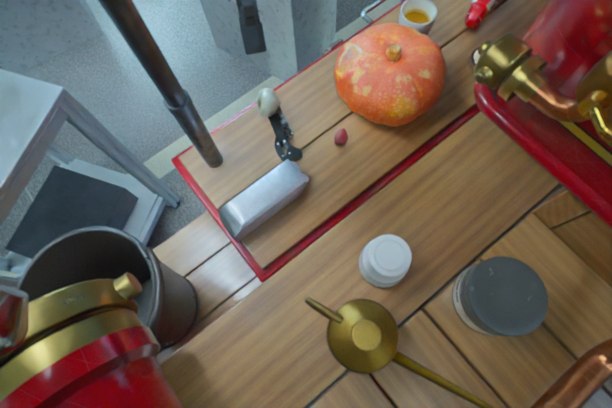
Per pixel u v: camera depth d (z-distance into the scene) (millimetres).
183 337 832
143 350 400
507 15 737
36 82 825
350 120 676
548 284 503
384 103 596
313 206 627
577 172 418
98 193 1263
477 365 475
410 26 670
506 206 539
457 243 525
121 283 427
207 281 896
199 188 660
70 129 1638
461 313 478
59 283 667
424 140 658
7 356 347
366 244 529
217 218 641
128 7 344
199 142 568
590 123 369
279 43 1454
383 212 543
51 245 613
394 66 593
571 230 499
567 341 480
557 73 366
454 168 560
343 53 629
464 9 745
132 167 1137
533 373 470
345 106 685
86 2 1859
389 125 633
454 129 679
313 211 624
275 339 494
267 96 630
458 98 682
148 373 392
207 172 654
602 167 388
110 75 1721
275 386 476
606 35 309
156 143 1600
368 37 615
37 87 820
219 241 926
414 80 585
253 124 681
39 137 802
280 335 495
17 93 817
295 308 505
